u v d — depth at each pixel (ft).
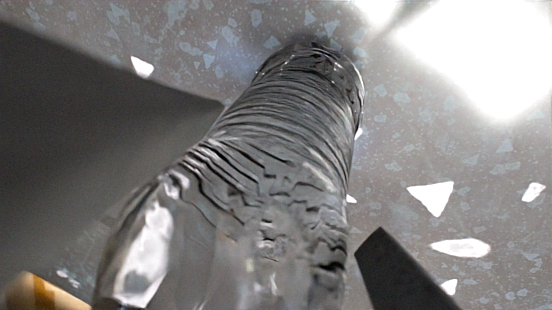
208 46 0.668
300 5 0.573
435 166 0.677
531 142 0.594
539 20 0.489
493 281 0.813
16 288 2.196
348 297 1.023
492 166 0.641
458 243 0.776
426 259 0.835
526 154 0.609
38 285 2.035
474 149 0.632
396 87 0.607
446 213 0.736
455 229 0.755
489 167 0.644
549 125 0.569
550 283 0.766
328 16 0.570
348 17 0.562
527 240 0.716
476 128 0.608
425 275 0.221
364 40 0.575
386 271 0.254
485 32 0.517
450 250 0.795
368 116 0.656
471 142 0.626
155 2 0.646
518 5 0.486
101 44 0.741
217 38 0.652
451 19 0.520
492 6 0.495
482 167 0.649
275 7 0.586
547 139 0.583
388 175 0.722
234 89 0.709
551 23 0.487
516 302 0.831
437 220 0.755
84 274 1.503
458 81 0.570
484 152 0.630
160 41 0.693
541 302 0.807
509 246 0.739
